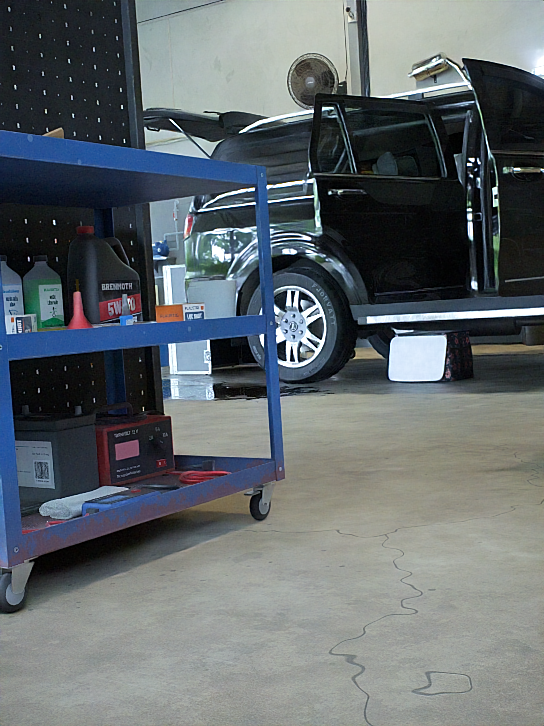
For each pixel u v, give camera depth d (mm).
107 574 2087
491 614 1675
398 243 5631
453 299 5907
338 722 1284
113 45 2965
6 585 1835
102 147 2022
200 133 8396
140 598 1897
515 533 2221
